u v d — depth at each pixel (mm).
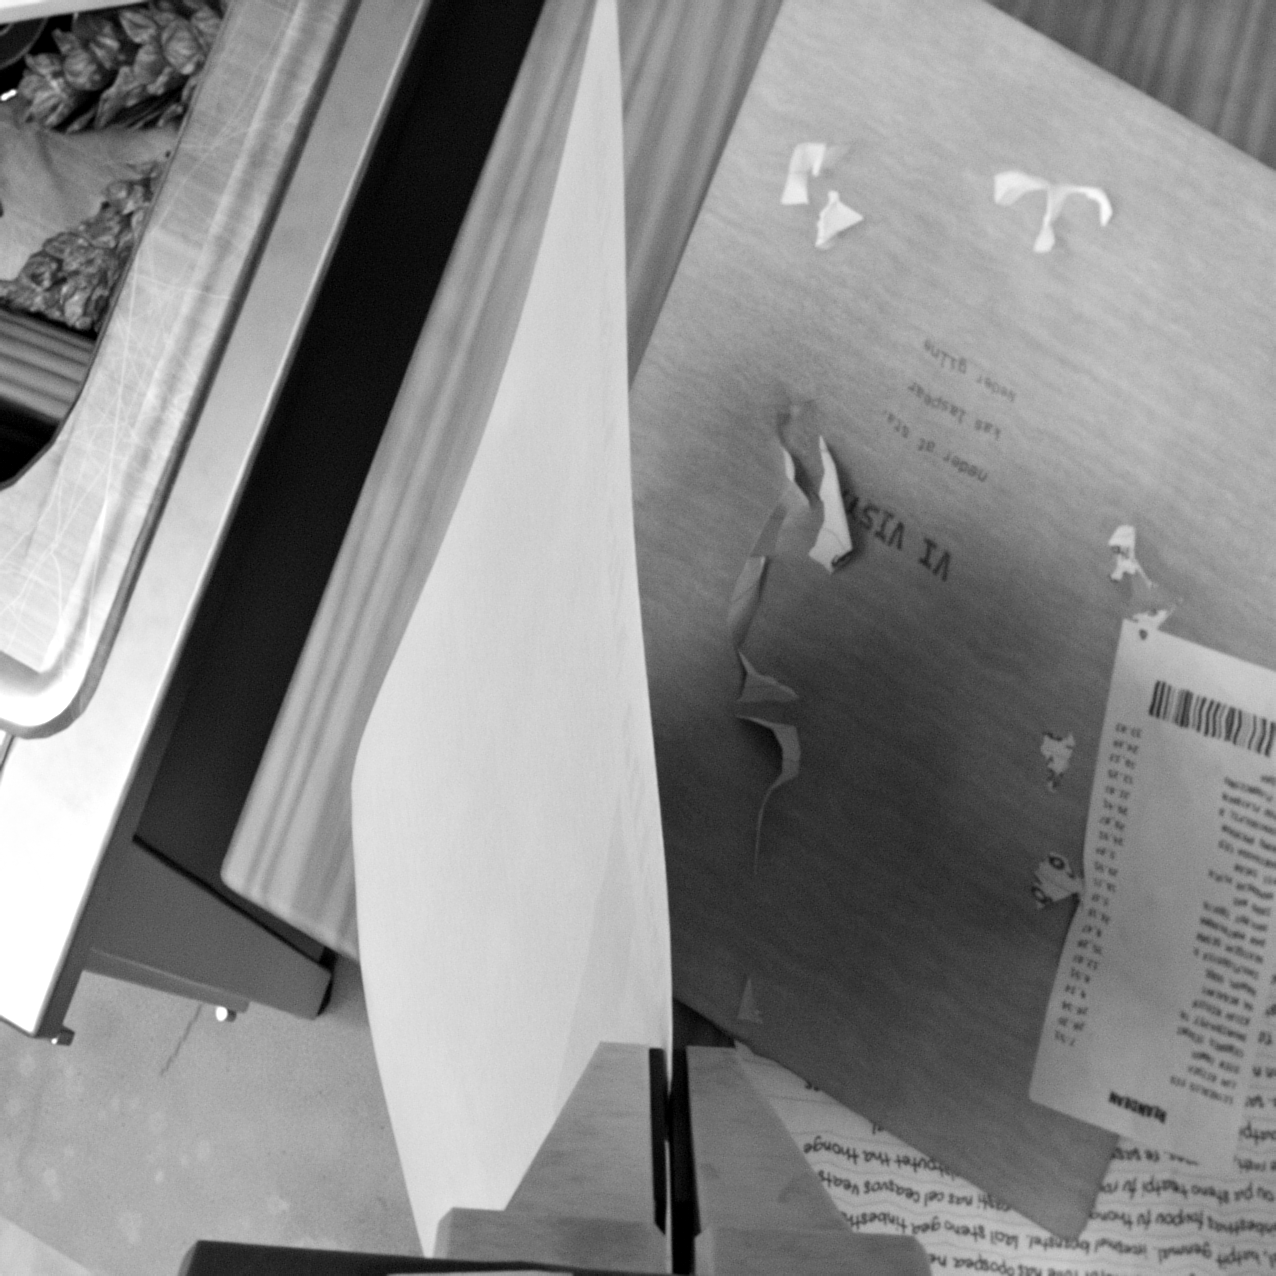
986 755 540
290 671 784
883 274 556
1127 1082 526
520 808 374
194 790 679
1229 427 541
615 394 301
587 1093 216
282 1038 1417
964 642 543
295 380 569
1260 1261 521
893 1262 169
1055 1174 526
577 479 340
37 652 551
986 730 540
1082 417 546
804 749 544
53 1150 1425
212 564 552
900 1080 533
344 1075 1410
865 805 541
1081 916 529
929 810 539
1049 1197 525
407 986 473
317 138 561
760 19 572
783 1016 536
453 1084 434
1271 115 554
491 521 433
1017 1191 526
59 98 785
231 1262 162
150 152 809
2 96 817
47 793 549
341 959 1419
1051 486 545
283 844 561
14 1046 1436
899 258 556
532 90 577
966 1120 530
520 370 422
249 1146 1411
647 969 252
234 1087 1417
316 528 729
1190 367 544
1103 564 542
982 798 538
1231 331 544
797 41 566
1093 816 534
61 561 553
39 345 734
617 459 292
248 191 557
